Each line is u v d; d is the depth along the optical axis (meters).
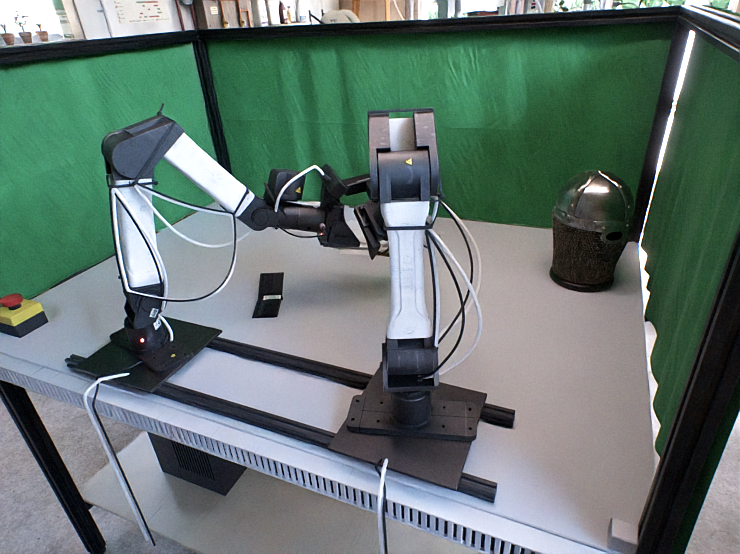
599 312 1.043
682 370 0.651
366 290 1.177
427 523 0.681
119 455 1.538
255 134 1.687
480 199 1.476
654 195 1.210
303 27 1.402
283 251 1.391
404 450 0.719
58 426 1.987
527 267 1.231
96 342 1.051
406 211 0.652
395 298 0.685
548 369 0.895
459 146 1.419
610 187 1.010
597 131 1.265
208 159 0.884
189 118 1.618
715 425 0.469
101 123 1.338
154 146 0.803
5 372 1.010
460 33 1.280
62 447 1.888
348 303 1.130
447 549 1.217
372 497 0.699
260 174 1.758
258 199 0.959
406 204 0.649
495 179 1.419
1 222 1.147
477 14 2.840
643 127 1.213
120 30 3.096
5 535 1.581
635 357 0.911
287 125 1.618
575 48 1.195
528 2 1.529
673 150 1.101
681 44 1.082
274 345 1.005
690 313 0.679
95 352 0.975
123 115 1.402
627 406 0.806
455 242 1.379
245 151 1.734
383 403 0.791
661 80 1.155
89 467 1.796
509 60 1.261
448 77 1.342
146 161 0.804
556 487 0.682
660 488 0.529
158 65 1.487
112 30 3.049
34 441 1.247
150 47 1.454
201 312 1.132
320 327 1.052
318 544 1.247
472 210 1.501
